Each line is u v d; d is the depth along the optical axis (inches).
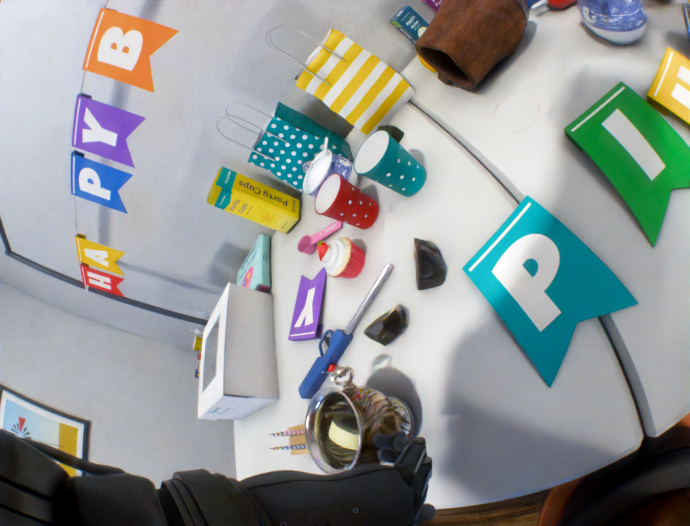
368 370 13.48
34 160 17.16
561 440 5.13
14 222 21.30
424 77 17.39
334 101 17.81
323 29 17.61
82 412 32.04
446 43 9.49
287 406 18.70
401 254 14.34
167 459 38.87
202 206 29.77
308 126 21.27
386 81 16.94
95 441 30.31
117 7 10.50
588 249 6.33
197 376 51.27
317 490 3.18
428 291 12.09
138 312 44.82
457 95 13.95
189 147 23.79
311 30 17.54
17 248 24.82
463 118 13.13
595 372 5.17
